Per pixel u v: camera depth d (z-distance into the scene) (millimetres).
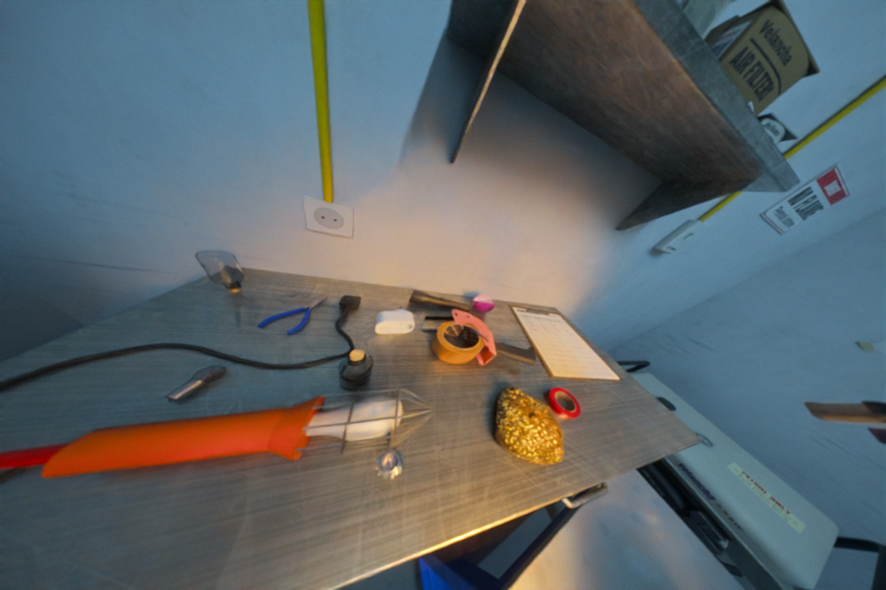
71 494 135
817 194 545
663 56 176
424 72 254
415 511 176
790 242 712
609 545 293
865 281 652
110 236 330
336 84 249
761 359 797
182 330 256
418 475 199
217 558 131
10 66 202
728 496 510
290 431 164
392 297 476
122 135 250
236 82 234
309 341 299
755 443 768
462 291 598
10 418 155
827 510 629
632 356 1204
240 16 204
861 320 645
